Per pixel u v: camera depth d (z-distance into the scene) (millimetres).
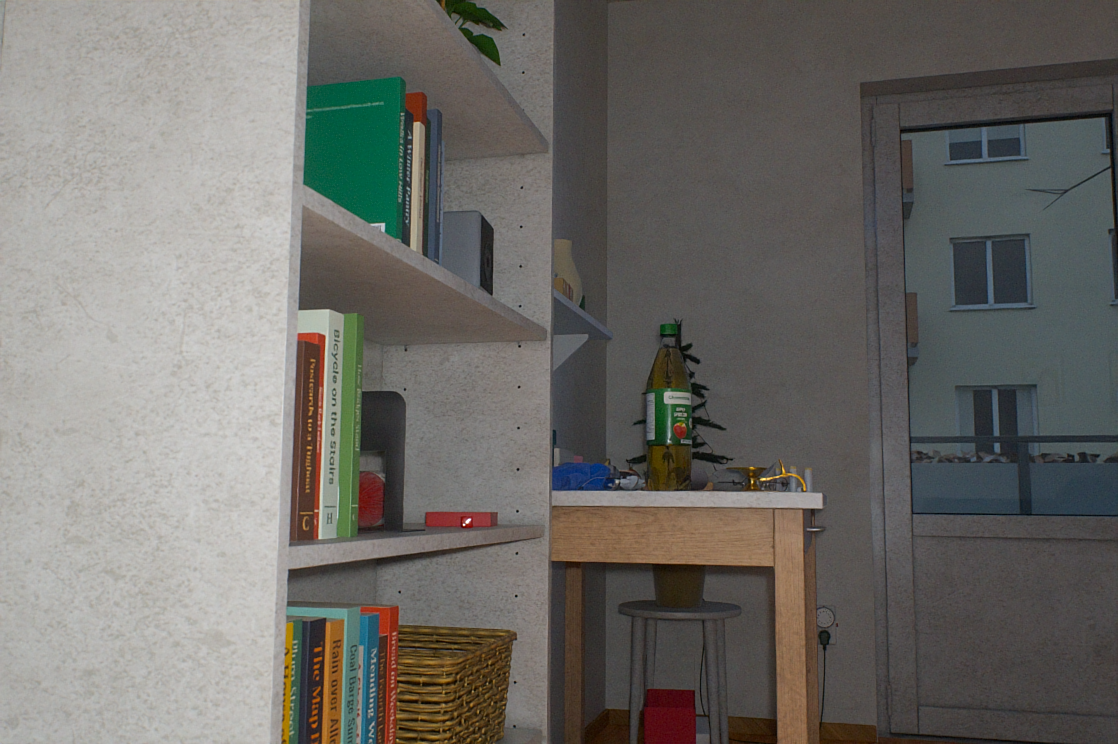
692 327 3376
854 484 3184
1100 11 3154
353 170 1171
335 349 999
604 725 3223
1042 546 3138
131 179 862
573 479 1747
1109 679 3049
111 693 810
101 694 812
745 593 3233
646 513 1626
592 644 3149
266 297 814
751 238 3358
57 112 890
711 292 3372
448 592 1565
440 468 1592
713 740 2786
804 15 3398
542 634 1519
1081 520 3093
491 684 1381
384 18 1159
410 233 1190
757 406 3290
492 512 1426
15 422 864
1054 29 3184
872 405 3312
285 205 819
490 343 1594
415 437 1609
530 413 1564
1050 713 3074
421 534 1105
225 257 829
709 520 1599
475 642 1497
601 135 3438
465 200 1634
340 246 989
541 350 1571
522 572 1538
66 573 834
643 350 3410
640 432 3381
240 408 809
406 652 1519
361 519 1297
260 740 772
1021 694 3106
